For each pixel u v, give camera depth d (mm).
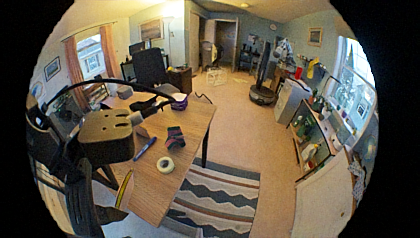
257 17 2324
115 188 137
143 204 238
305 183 643
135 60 1076
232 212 742
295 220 474
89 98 1771
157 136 441
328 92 792
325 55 666
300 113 1333
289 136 1401
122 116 82
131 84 83
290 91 1233
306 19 724
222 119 1675
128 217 295
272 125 1587
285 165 1052
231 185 946
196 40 2834
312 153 838
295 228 393
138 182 289
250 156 1191
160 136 441
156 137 430
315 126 1091
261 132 1475
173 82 1762
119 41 2108
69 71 946
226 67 4136
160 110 576
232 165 1113
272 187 880
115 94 719
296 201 680
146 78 1302
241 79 2947
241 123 1614
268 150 1239
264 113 1822
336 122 620
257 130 1505
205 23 2900
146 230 269
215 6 2065
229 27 3896
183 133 457
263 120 1675
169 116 538
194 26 2397
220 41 4573
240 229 605
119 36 1999
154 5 1534
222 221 683
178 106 554
